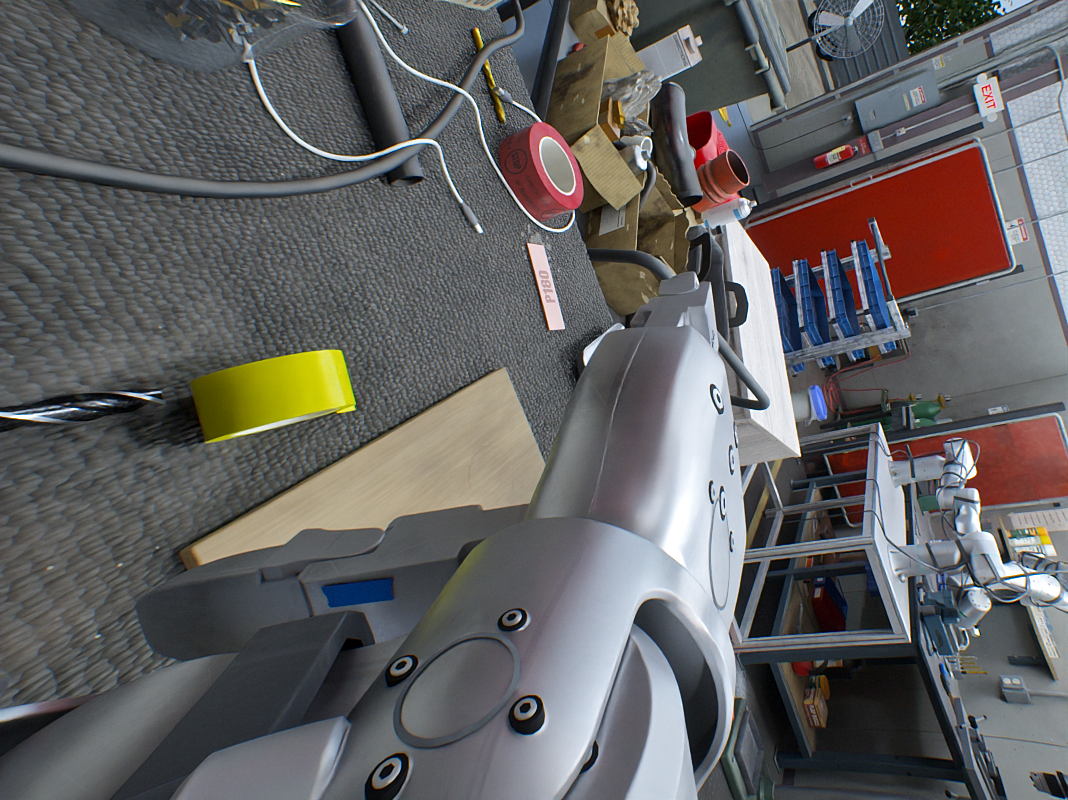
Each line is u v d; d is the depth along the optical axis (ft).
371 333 1.901
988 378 23.765
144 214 1.468
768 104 30.004
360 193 2.013
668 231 5.446
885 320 12.902
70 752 0.310
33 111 1.403
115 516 1.294
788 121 24.007
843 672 11.686
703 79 10.255
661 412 0.472
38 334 1.285
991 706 11.035
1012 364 23.385
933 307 23.818
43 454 1.250
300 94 1.919
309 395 1.364
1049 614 12.509
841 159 22.342
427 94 2.449
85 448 1.284
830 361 12.791
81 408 1.259
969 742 8.284
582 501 0.427
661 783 0.259
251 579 0.497
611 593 0.335
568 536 0.370
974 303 23.325
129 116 1.517
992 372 23.671
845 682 12.446
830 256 12.977
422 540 0.494
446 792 0.244
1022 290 22.718
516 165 2.720
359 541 0.506
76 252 1.362
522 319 2.587
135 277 1.417
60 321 1.313
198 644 0.521
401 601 0.474
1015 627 12.432
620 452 0.452
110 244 1.403
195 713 0.299
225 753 0.270
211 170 1.620
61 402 1.255
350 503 1.647
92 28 1.535
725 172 5.904
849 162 23.622
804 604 12.565
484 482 2.091
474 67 2.629
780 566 13.816
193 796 0.259
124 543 1.296
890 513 10.493
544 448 2.488
